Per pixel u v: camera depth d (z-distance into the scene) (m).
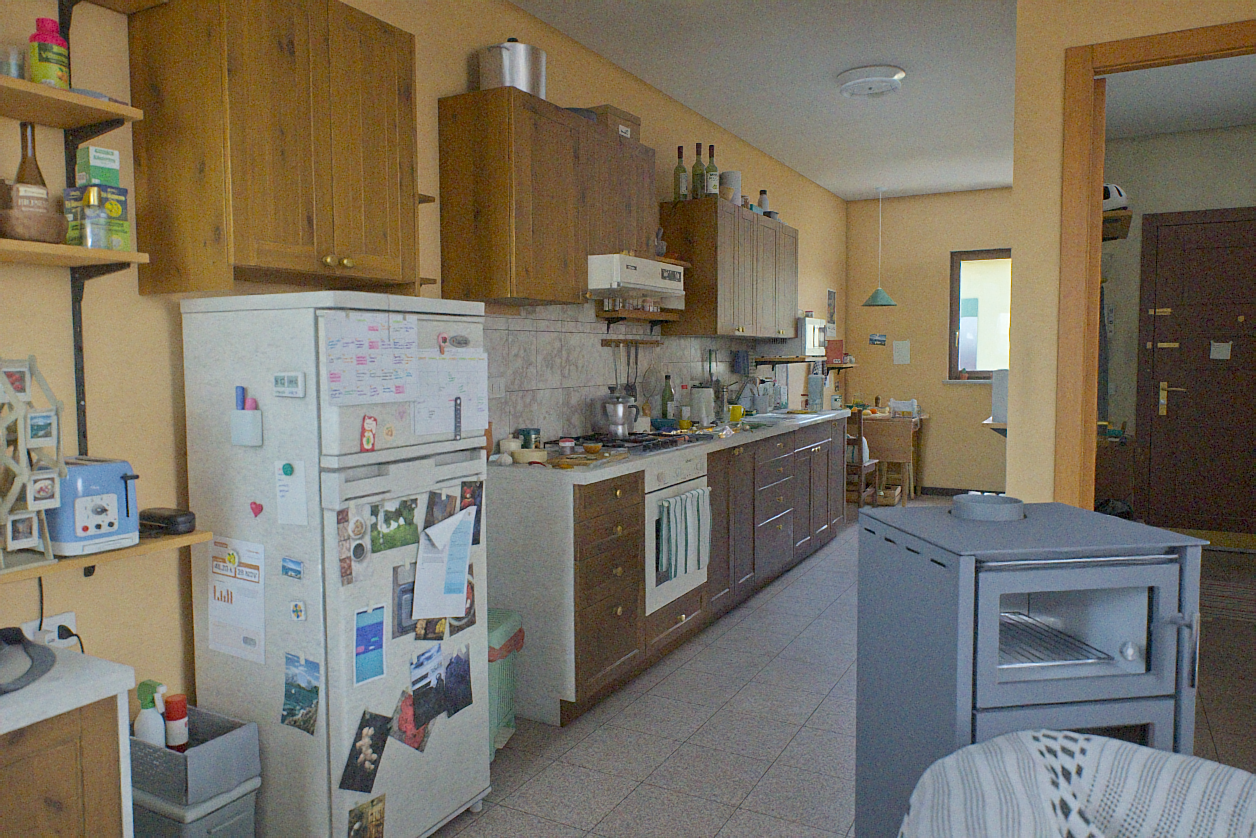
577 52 3.966
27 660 1.572
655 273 3.672
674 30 3.837
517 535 3.089
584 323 4.064
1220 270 5.573
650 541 3.440
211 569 2.206
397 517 2.145
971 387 7.746
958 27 3.819
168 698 2.196
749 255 5.002
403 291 2.578
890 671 1.894
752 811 2.480
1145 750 1.367
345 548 1.997
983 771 1.288
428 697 2.259
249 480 2.119
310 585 2.038
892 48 4.078
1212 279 5.597
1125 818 1.280
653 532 3.461
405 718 2.189
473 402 2.392
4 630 1.647
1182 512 5.750
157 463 2.245
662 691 3.365
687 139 5.031
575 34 3.879
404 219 2.503
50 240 1.789
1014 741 1.404
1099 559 1.643
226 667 2.202
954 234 7.739
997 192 7.552
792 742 2.918
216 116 2.009
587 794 2.581
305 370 2.004
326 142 2.245
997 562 1.613
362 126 2.355
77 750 1.481
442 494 2.287
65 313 2.036
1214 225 5.575
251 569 2.133
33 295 1.974
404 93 2.489
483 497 2.446
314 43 2.203
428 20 3.094
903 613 1.829
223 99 1.996
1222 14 2.337
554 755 2.833
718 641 3.945
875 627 1.965
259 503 2.106
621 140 3.671
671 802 2.532
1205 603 4.481
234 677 2.190
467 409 2.370
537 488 3.036
